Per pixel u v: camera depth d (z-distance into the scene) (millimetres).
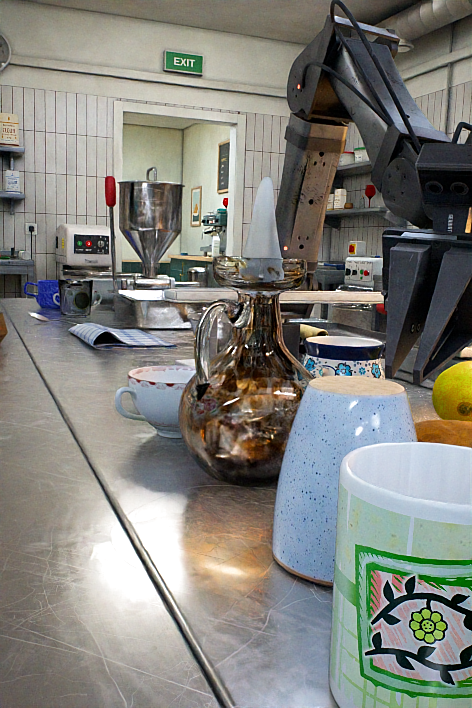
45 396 819
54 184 5359
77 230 4801
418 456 313
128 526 455
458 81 4624
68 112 5314
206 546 424
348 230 5992
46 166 5317
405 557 244
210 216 7729
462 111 4593
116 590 366
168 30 5488
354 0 4834
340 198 5697
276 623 340
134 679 292
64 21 5205
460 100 4607
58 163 5345
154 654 310
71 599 356
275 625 338
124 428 689
